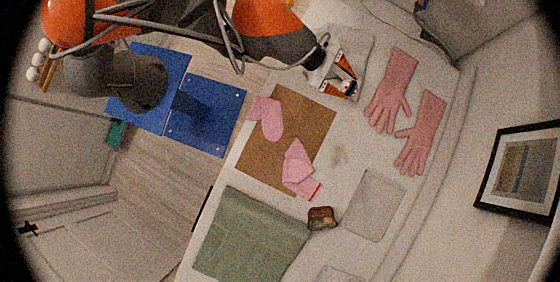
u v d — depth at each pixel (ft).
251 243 2.635
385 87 2.672
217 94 5.646
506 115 1.669
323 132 2.694
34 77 2.099
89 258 3.081
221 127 5.620
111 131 4.975
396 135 2.664
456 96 2.654
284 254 2.592
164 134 5.616
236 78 5.699
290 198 2.674
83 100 3.736
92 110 4.124
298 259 2.650
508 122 1.617
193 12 1.162
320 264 2.648
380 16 2.746
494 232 1.333
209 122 5.624
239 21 1.570
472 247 1.492
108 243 3.854
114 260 3.479
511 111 1.607
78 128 3.875
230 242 2.640
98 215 4.421
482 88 2.197
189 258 2.648
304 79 2.717
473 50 2.604
